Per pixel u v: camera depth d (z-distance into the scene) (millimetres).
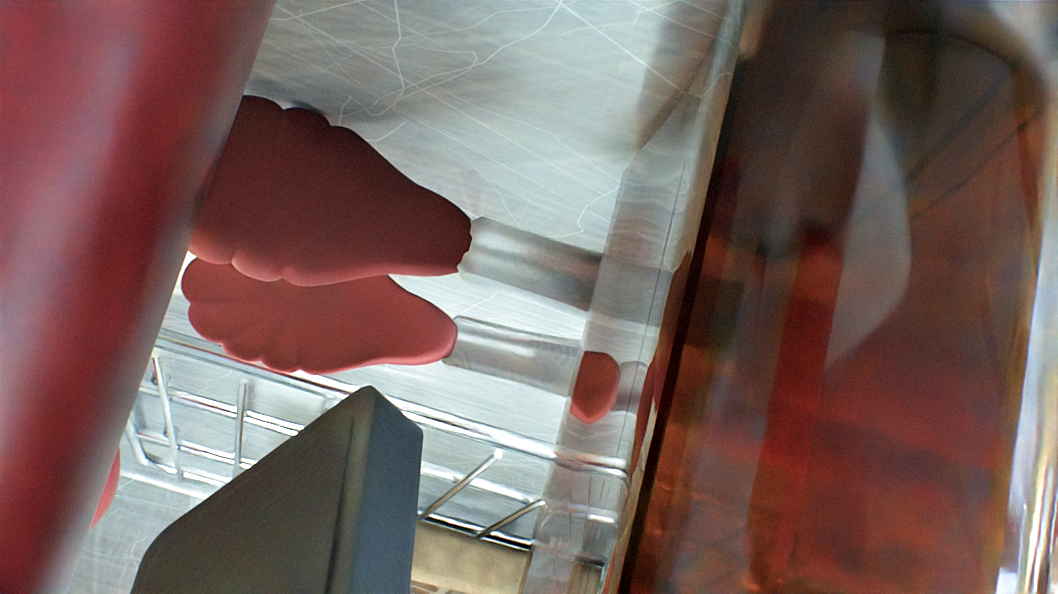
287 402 451
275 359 275
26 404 131
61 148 135
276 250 215
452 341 277
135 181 142
